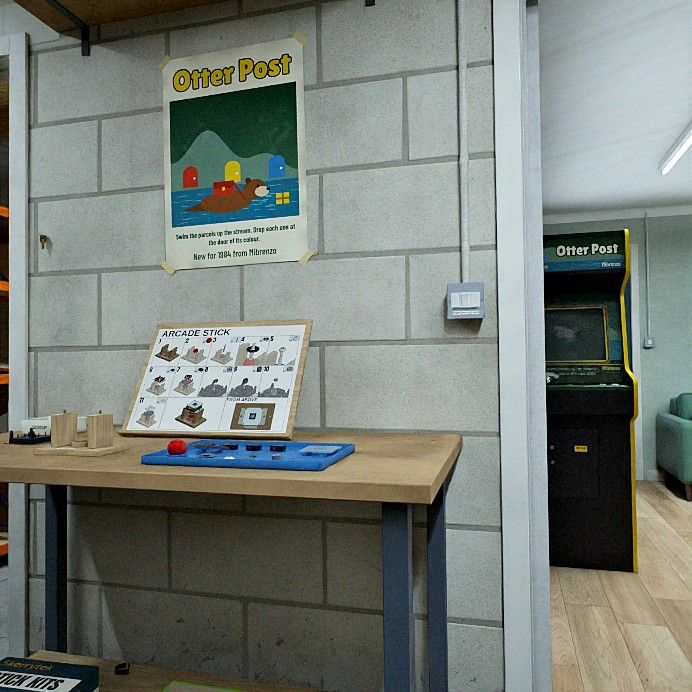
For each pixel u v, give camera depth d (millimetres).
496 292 1422
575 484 3064
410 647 899
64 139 1760
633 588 2776
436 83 1469
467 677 1421
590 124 3342
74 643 1715
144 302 1677
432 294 1462
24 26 1804
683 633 2318
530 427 1439
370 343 1502
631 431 2997
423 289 1468
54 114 1771
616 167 4100
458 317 1403
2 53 1808
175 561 1634
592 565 3035
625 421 3007
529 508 1390
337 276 1527
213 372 1494
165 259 1663
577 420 3068
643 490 4827
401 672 892
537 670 1424
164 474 971
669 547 3369
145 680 1480
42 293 1770
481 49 1442
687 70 2726
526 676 1371
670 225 5216
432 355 1459
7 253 3400
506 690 1382
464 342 1440
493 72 1433
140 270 1684
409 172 1483
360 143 1518
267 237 1579
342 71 1535
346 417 1514
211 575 1604
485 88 1437
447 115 1460
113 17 1696
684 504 4351
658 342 5222
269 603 1560
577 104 3077
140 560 1663
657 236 5242
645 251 5265
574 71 2723
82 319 1731
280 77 1578
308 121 1557
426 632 1449
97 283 1721
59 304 1753
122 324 1695
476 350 1431
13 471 1051
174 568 1634
